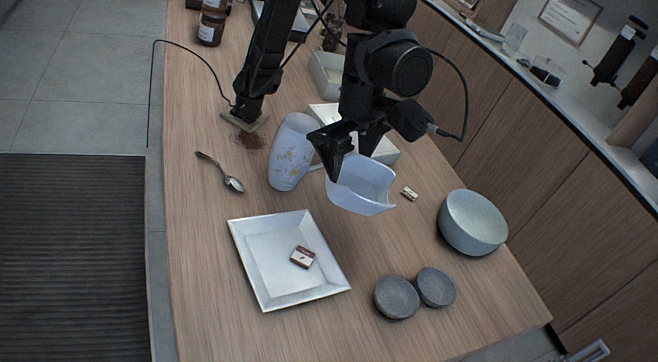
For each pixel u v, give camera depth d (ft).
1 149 4.745
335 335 1.740
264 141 2.645
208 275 1.759
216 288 1.723
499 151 6.553
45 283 3.713
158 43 8.403
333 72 3.804
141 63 7.566
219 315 1.628
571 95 6.323
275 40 2.246
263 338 1.616
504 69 6.403
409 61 1.327
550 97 5.541
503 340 2.039
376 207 1.857
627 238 4.397
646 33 4.977
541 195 5.741
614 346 4.389
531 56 7.164
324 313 1.813
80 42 7.456
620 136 4.915
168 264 1.735
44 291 3.644
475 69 7.040
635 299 4.208
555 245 5.461
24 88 5.832
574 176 5.201
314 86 3.477
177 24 3.602
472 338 1.956
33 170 4.725
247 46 3.678
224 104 2.822
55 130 5.412
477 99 7.019
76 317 3.598
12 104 5.456
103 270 4.126
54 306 3.577
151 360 3.593
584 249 4.997
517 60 6.226
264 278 1.838
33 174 4.679
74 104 5.990
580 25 6.071
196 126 2.531
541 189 5.744
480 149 6.967
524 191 6.051
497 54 6.486
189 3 3.914
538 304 2.312
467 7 8.154
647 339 3.972
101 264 4.171
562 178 5.392
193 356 1.448
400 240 2.360
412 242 2.381
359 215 2.409
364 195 2.023
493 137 6.679
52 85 6.145
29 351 3.126
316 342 1.683
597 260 4.790
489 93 6.744
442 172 3.106
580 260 5.044
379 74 1.388
